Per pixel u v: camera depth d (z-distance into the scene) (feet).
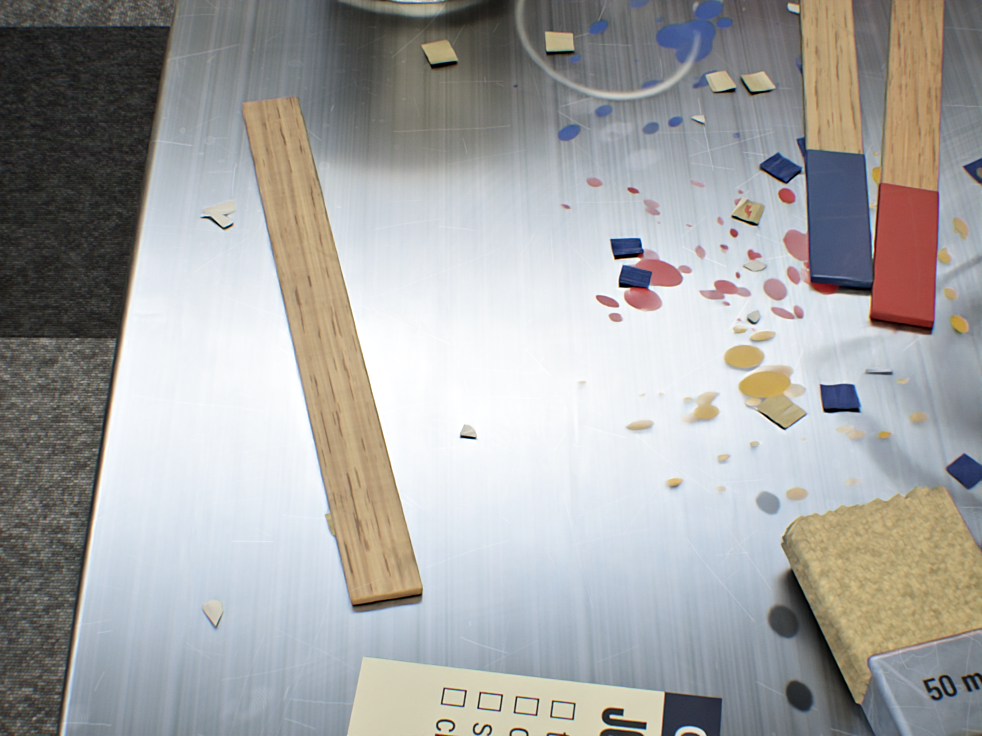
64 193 6.472
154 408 2.060
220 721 1.792
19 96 6.827
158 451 2.018
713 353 2.142
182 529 1.948
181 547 1.932
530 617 1.887
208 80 2.450
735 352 2.139
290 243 2.224
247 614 1.878
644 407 2.083
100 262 6.244
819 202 2.301
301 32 2.525
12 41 7.051
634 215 2.295
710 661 1.857
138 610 1.876
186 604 1.884
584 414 2.073
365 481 1.982
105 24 7.133
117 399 2.067
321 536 1.948
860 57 2.528
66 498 5.560
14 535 5.459
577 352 2.137
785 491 2.007
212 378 2.093
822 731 1.804
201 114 2.402
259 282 2.197
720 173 2.354
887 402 2.099
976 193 2.346
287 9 2.559
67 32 7.095
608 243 2.260
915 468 2.035
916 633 1.809
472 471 2.013
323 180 2.322
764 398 2.098
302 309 2.151
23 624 5.247
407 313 2.170
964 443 2.061
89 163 6.582
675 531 1.967
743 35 2.551
